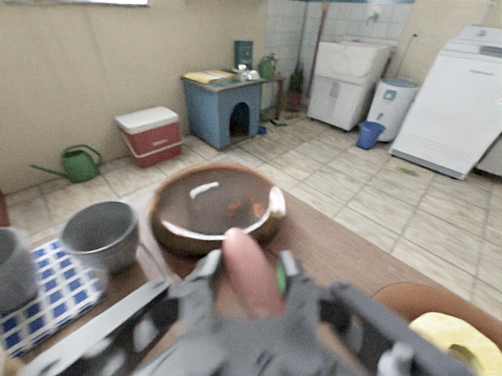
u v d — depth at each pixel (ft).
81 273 0.959
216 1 6.178
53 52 4.404
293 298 0.293
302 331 0.234
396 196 5.437
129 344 0.280
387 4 6.991
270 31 8.032
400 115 7.103
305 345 0.206
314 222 1.276
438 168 6.216
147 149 5.702
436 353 0.225
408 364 0.222
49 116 4.824
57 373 0.201
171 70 6.215
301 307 0.274
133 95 5.826
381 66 7.184
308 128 8.483
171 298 0.347
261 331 0.260
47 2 3.983
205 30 6.350
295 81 9.868
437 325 0.759
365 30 7.686
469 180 6.148
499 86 4.752
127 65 5.405
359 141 7.435
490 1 5.484
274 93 9.865
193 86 6.225
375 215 4.885
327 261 1.075
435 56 6.716
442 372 0.203
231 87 5.697
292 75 9.775
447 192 5.650
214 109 5.976
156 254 1.065
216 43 6.782
